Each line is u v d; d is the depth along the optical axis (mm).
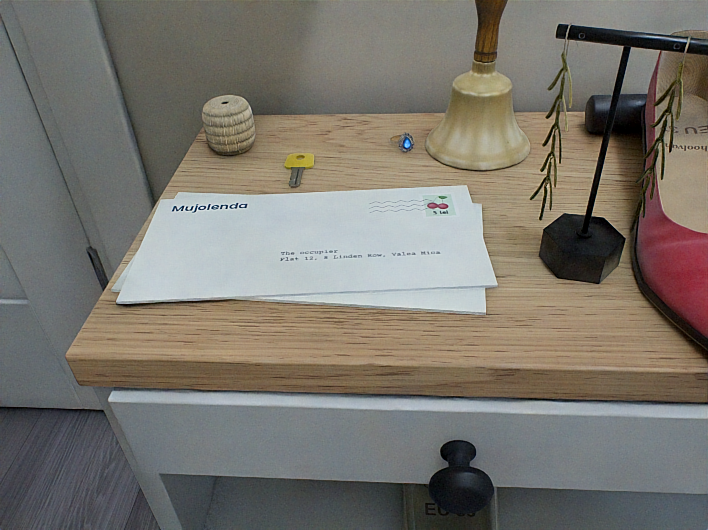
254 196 433
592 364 301
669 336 314
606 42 287
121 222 649
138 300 349
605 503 497
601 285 348
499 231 393
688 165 396
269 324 334
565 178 441
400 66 536
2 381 862
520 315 331
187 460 364
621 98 475
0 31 545
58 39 529
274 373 318
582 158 463
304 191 443
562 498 502
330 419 330
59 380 852
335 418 329
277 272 364
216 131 473
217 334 330
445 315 334
